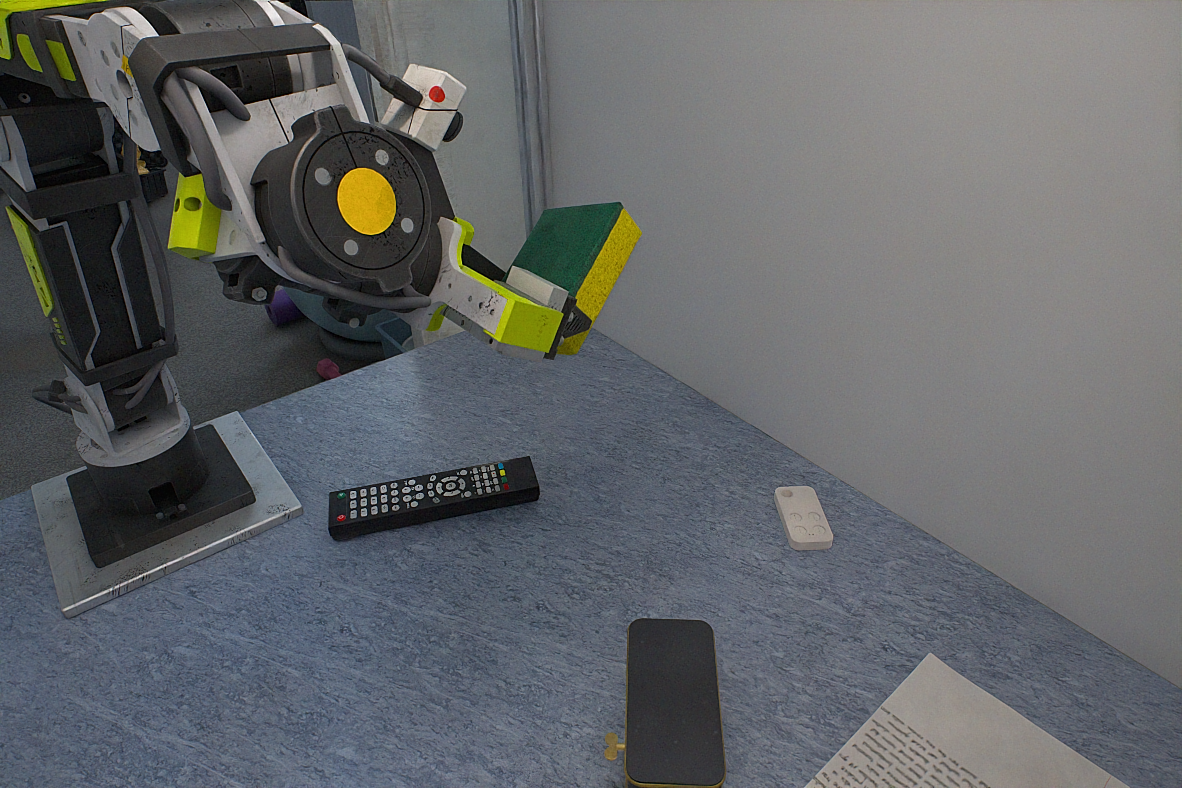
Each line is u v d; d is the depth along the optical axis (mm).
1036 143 520
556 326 385
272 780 537
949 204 584
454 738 559
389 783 533
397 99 394
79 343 593
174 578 695
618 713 572
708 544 712
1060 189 518
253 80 333
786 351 777
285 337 2631
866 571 680
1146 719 557
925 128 577
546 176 992
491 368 974
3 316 2815
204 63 289
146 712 583
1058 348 557
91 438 700
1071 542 604
